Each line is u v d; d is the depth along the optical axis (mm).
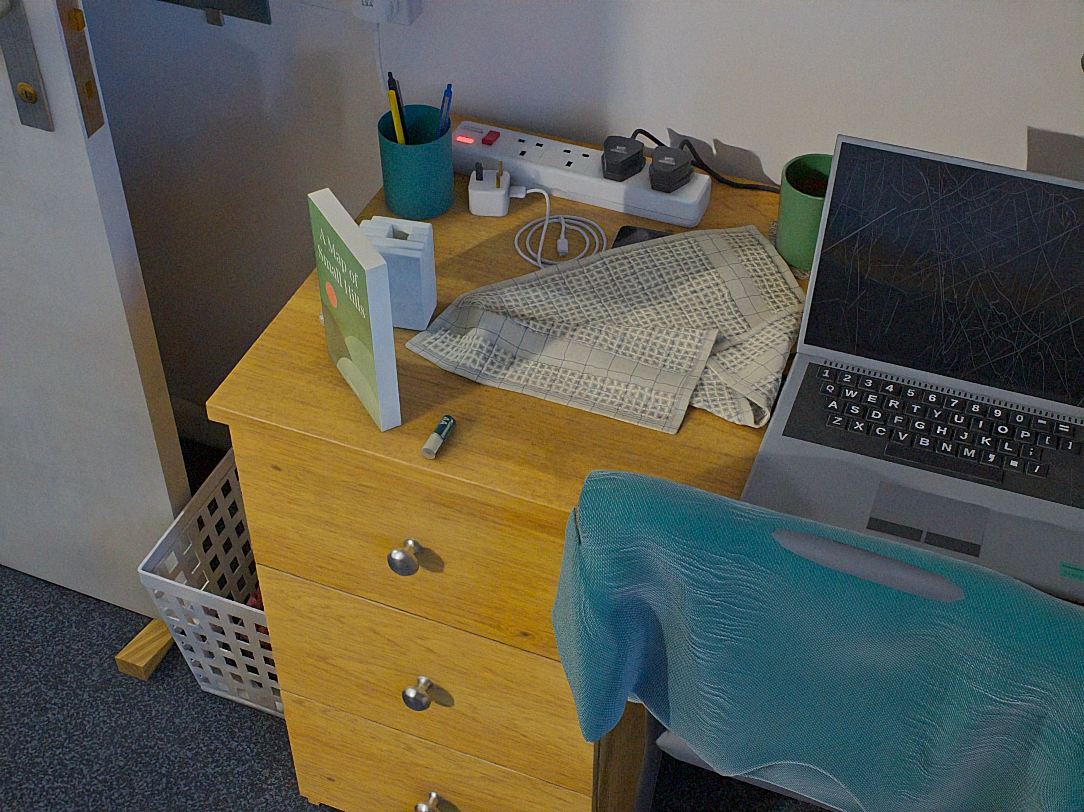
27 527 2308
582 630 1424
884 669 1373
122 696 2242
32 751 2178
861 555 1320
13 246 1899
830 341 1594
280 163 2146
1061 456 1503
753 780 1627
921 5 1646
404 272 1614
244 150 2156
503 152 1831
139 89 2158
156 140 2209
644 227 1787
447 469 1520
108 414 2045
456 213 1809
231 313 2385
